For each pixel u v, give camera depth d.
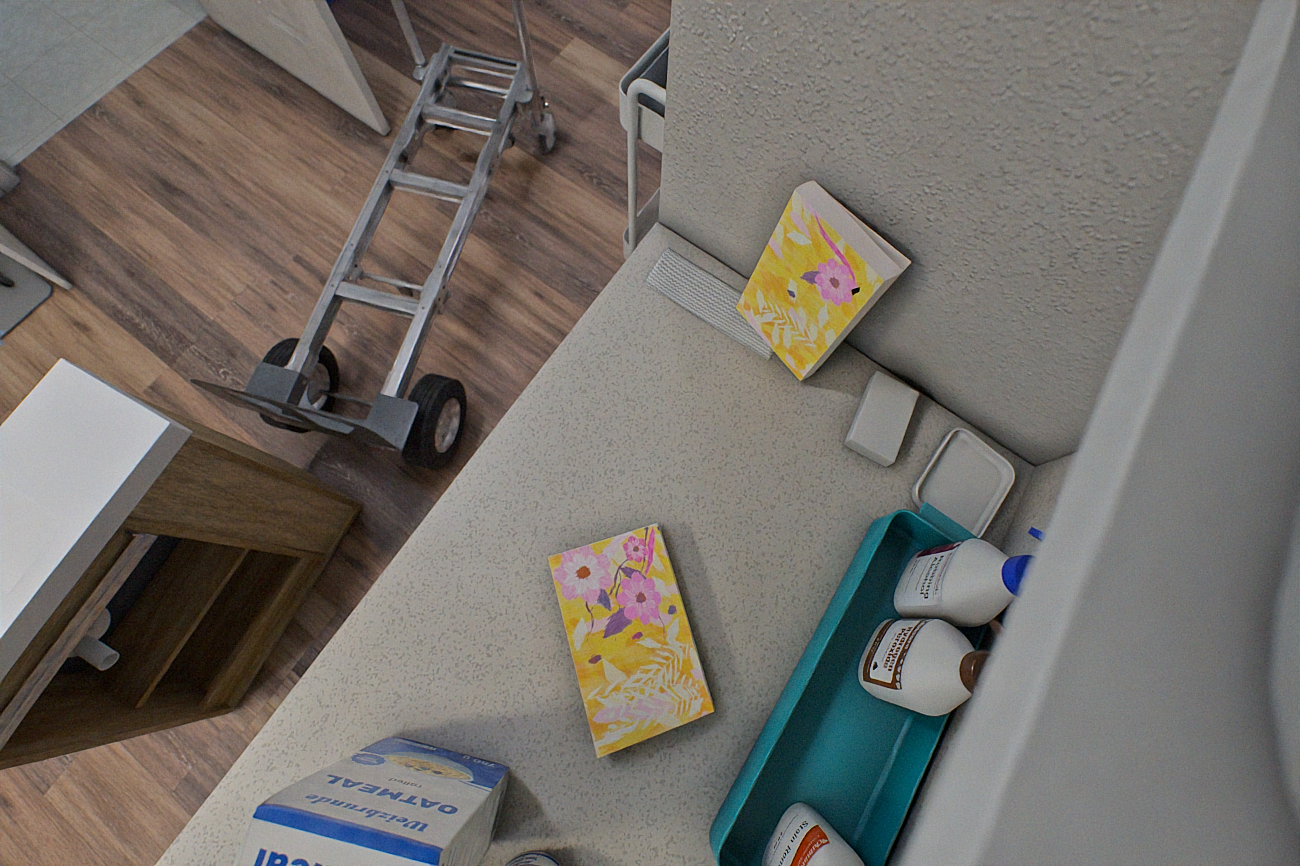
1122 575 0.106
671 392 0.696
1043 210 0.437
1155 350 0.126
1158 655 0.102
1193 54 0.316
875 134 0.475
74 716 1.053
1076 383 0.549
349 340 1.703
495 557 0.628
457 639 0.601
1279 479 0.113
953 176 0.461
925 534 0.617
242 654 1.349
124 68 2.000
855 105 0.465
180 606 1.236
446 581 0.619
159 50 2.031
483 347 1.710
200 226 1.809
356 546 1.518
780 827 0.540
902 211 0.519
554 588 0.620
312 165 1.897
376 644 0.596
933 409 0.701
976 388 0.645
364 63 2.044
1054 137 0.392
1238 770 0.096
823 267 0.569
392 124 1.961
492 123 1.638
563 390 0.692
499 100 2.009
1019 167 0.423
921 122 0.442
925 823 0.106
